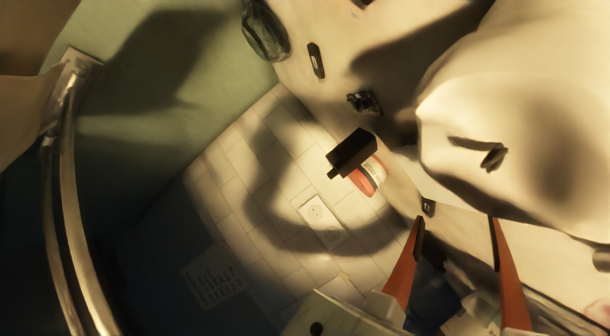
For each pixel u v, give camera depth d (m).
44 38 0.067
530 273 0.076
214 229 0.535
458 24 0.055
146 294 0.571
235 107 0.521
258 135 0.550
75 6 0.075
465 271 0.210
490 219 0.057
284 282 0.458
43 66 0.111
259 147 0.542
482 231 0.126
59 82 0.140
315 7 0.135
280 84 0.563
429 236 0.289
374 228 0.429
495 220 0.054
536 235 0.064
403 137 0.173
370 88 0.166
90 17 0.124
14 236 0.169
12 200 0.145
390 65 0.118
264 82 0.512
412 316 0.347
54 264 0.101
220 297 0.491
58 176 0.224
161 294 0.551
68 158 0.111
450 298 0.337
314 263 0.449
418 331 0.339
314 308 0.063
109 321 0.070
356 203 0.451
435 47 0.075
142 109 0.301
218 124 0.532
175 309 0.525
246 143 0.556
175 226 0.576
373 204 0.440
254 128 0.557
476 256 0.157
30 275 0.322
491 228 0.053
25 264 0.324
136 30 0.185
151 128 0.356
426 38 0.076
